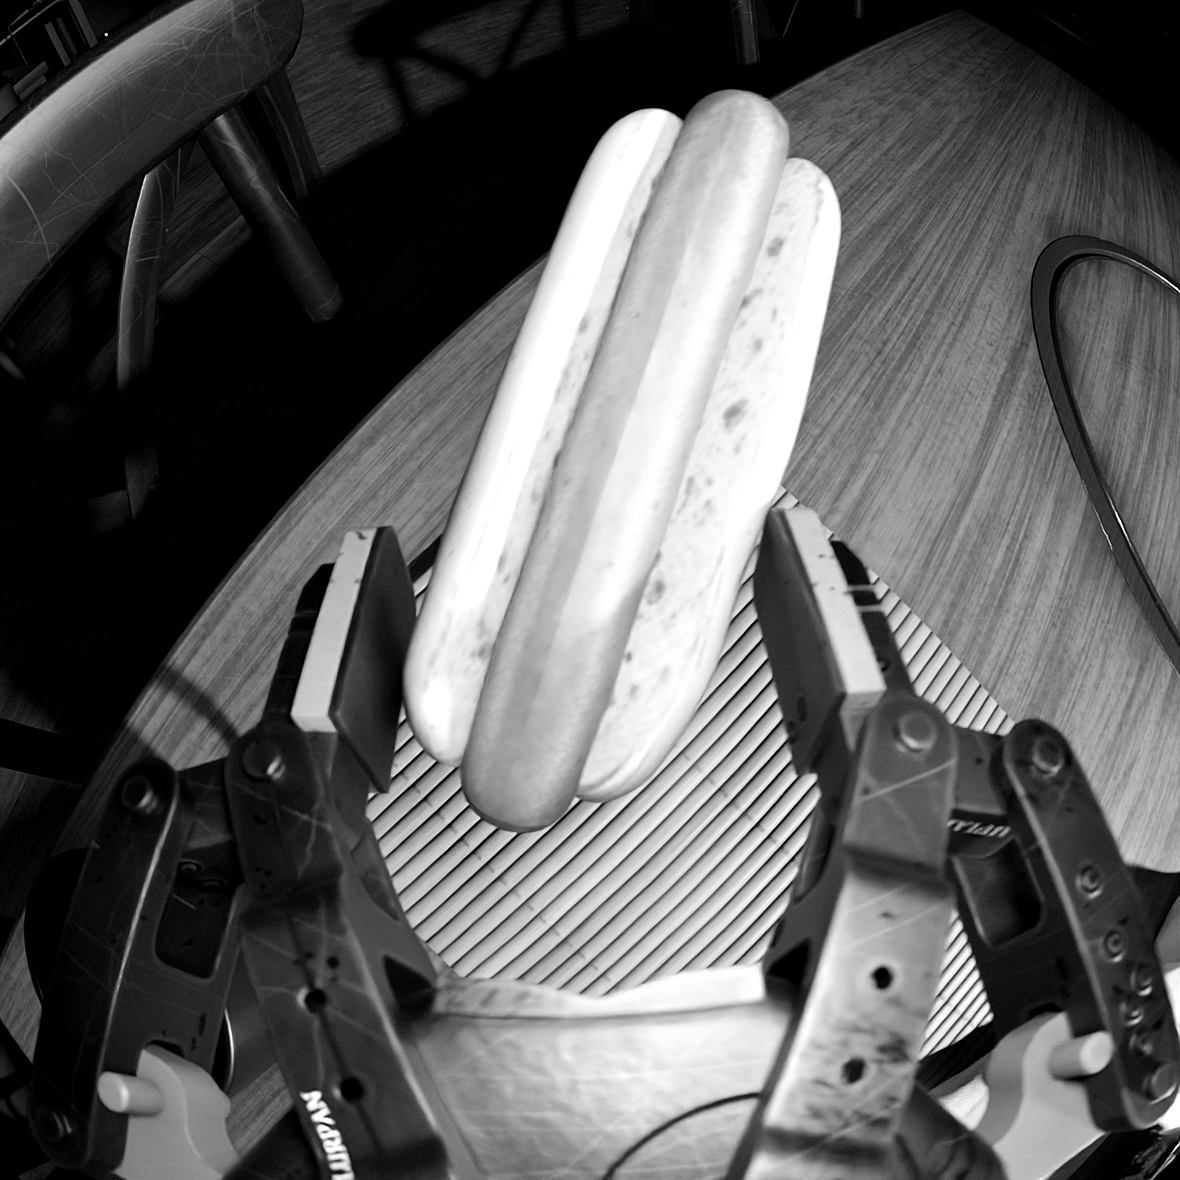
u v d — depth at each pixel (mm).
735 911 189
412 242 1225
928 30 419
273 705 77
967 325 266
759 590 106
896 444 243
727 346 101
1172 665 214
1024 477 241
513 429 90
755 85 446
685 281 82
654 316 84
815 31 1683
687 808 199
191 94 188
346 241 1234
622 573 88
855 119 324
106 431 1101
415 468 238
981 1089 147
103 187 186
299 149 1085
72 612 982
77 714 924
